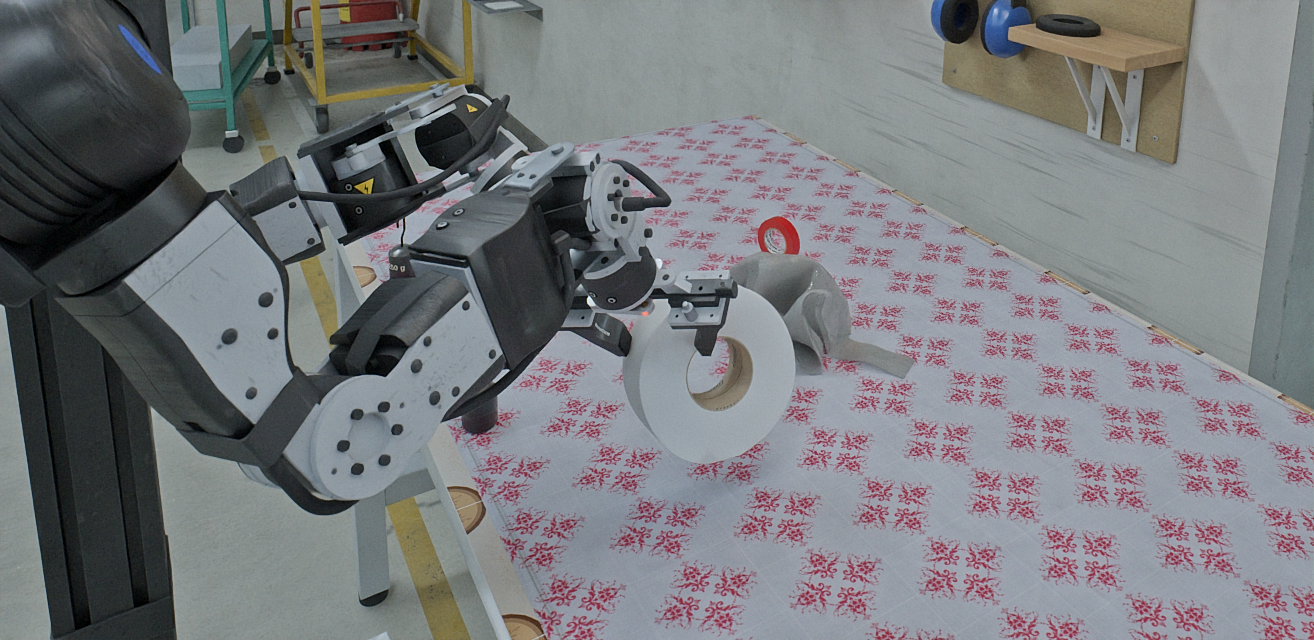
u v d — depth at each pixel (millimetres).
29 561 1632
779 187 1514
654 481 843
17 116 381
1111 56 1216
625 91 2855
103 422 567
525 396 959
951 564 758
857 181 1548
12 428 1972
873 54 1847
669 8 2563
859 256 1284
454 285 542
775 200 1463
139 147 408
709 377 1000
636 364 777
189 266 434
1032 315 1144
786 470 861
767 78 2178
